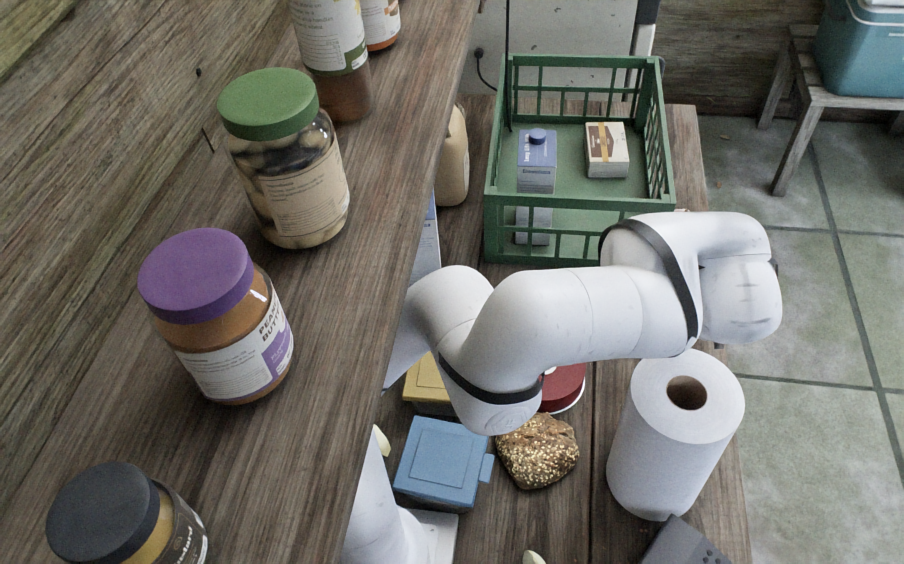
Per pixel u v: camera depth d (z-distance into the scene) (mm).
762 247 606
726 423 730
